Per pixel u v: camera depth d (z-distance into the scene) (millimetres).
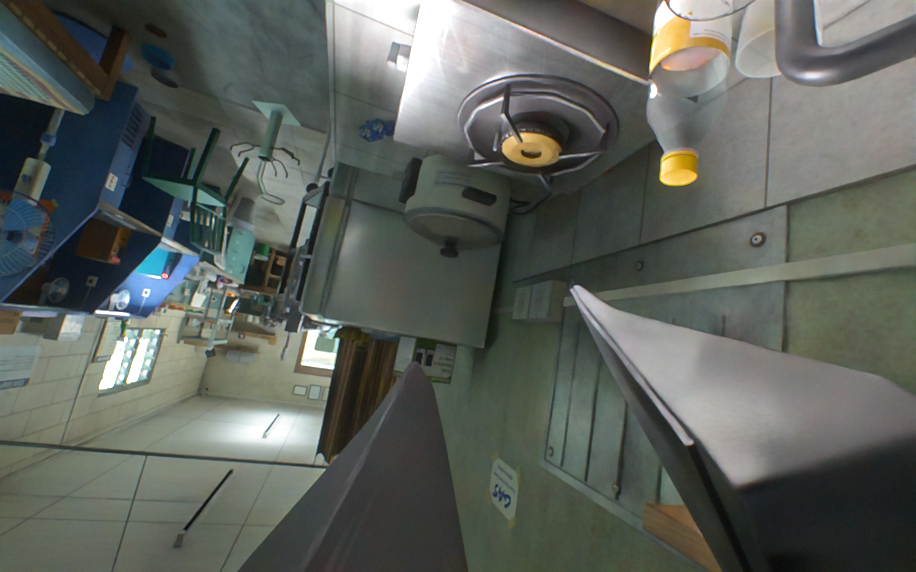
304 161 2918
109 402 3936
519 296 956
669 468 80
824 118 410
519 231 1164
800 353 393
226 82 2091
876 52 236
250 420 5581
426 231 856
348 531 72
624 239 677
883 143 357
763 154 466
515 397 956
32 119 2118
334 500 74
